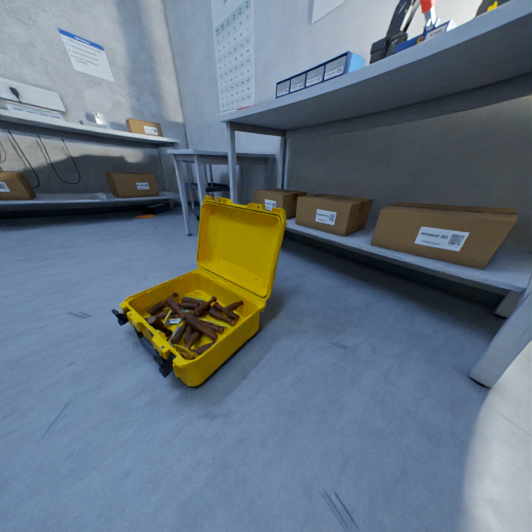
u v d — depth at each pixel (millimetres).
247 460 515
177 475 499
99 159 2531
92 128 1873
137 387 665
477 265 770
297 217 1284
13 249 1608
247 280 922
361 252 1452
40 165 2303
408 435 576
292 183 1751
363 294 1126
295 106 941
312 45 1382
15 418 622
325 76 1196
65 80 2247
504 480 535
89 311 985
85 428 585
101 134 2115
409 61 606
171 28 2542
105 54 2351
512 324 618
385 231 919
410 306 1047
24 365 757
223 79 2083
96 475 510
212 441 544
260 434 556
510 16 501
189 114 2771
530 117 887
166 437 555
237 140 2162
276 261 764
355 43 1213
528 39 589
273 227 819
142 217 2547
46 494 498
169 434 559
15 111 1816
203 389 652
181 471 503
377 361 757
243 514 454
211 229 1046
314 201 1161
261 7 1601
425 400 655
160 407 613
